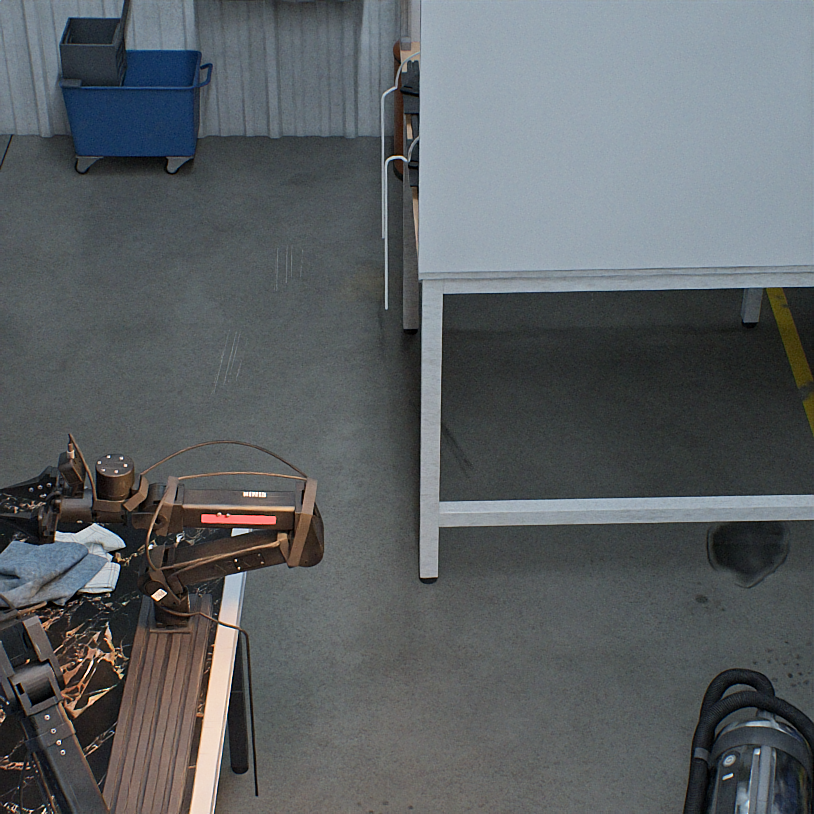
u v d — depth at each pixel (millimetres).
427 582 4395
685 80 3626
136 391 5064
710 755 3709
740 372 5148
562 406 5010
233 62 6187
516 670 4153
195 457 4814
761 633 4260
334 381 5107
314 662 4173
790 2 3540
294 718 4027
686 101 3653
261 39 6139
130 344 5259
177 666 3045
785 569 4448
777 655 4199
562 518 4292
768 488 4711
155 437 4887
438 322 3957
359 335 5302
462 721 4021
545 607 4330
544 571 4437
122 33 5818
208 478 4739
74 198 5969
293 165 6167
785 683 4125
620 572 4436
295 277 5569
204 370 5151
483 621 4288
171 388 5077
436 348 3996
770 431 4916
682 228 3823
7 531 3400
